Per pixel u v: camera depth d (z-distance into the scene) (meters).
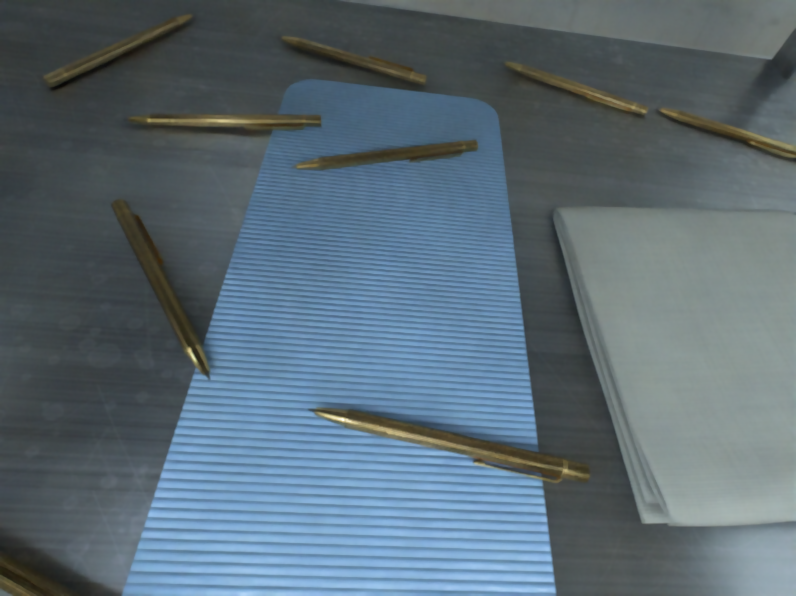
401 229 0.321
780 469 0.244
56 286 0.269
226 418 0.234
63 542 0.200
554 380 0.273
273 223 0.310
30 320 0.255
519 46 0.491
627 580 0.218
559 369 0.278
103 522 0.206
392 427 0.233
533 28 0.518
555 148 0.399
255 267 0.288
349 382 0.253
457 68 0.452
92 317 0.260
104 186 0.315
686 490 0.228
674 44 0.601
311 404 0.244
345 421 0.233
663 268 0.322
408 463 0.233
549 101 0.439
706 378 0.277
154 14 0.442
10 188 0.304
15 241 0.282
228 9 0.463
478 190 0.352
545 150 0.396
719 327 0.300
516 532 0.221
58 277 0.272
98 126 0.347
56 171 0.317
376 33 0.471
